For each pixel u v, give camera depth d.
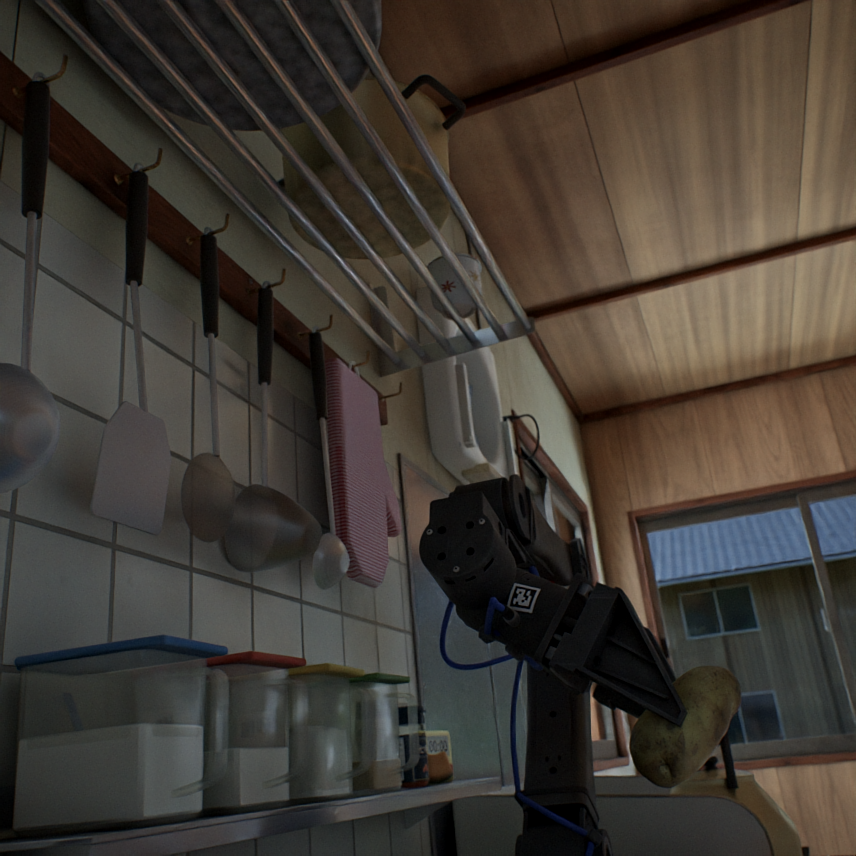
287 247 0.998
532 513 0.768
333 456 0.992
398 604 1.185
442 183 0.913
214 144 0.952
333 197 0.930
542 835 0.732
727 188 2.102
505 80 1.703
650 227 2.229
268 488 0.818
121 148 0.777
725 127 1.892
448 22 1.557
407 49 1.607
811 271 2.516
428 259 1.731
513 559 0.662
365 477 1.039
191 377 0.808
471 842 1.138
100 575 0.635
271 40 0.734
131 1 0.685
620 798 1.089
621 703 0.654
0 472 0.512
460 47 1.614
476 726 1.387
